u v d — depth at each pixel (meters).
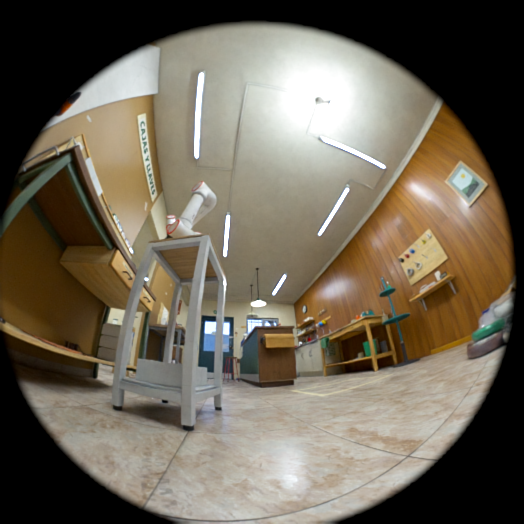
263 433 0.436
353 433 0.317
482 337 0.425
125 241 1.443
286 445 0.328
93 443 0.157
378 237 2.648
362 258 3.086
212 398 1.166
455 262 1.229
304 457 0.248
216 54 0.798
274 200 2.729
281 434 0.415
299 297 5.992
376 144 1.686
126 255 0.909
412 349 1.747
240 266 4.379
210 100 1.324
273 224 3.203
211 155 1.998
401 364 1.550
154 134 1.567
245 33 0.570
